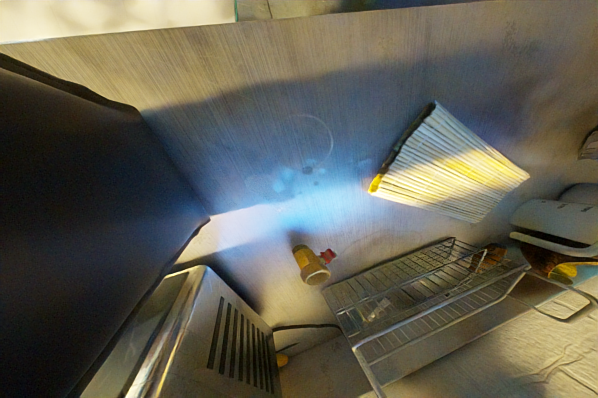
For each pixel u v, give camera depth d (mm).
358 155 140
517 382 235
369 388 249
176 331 80
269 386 136
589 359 241
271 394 133
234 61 90
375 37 103
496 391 232
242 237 148
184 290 105
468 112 151
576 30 141
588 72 168
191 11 184
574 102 185
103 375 65
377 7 759
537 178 244
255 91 99
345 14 94
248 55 90
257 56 92
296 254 156
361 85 114
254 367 127
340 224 175
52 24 163
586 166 270
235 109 101
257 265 170
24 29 160
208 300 112
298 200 145
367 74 112
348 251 202
